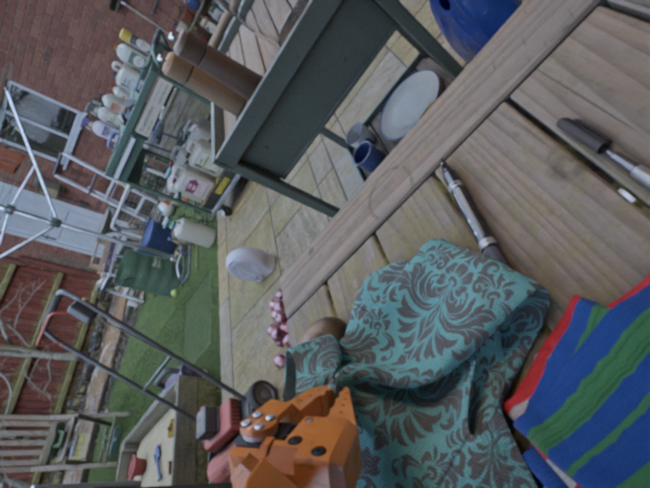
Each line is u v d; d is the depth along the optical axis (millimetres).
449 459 248
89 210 5710
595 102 283
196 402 2154
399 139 1221
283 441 203
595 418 202
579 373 216
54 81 4416
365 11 665
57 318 6095
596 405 204
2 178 5079
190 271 3503
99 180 5413
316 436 204
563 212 275
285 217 2293
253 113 718
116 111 2666
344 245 473
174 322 3396
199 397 2185
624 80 271
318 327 396
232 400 1731
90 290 6551
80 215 5759
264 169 846
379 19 680
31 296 5632
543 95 319
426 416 278
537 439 216
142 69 2432
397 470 249
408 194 414
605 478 187
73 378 5901
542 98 319
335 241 491
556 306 259
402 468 254
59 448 3270
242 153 772
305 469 186
